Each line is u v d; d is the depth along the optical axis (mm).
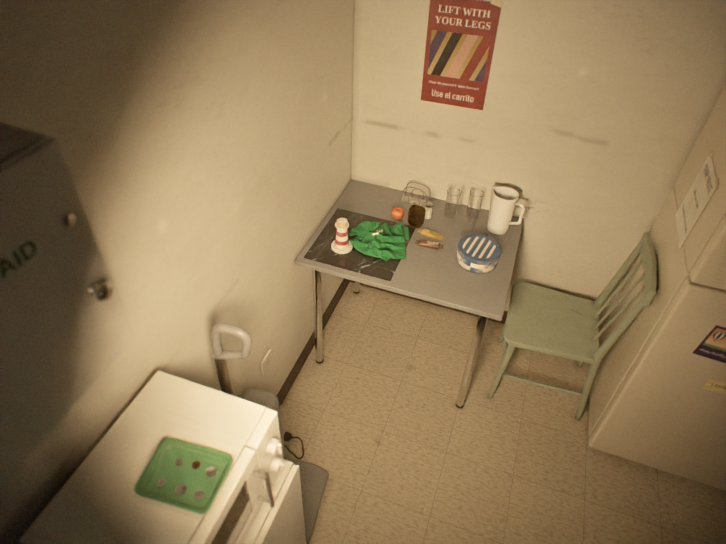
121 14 1041
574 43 2006
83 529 1106
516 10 2003
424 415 2557
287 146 1914
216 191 1532
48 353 879
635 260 2449
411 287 2158
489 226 2444
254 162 1706
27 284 804
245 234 1773
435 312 3073
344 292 3170
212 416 1312
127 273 1250
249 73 1542
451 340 2918
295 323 2490
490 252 2231
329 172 2411
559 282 2719
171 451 1236
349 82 2364
